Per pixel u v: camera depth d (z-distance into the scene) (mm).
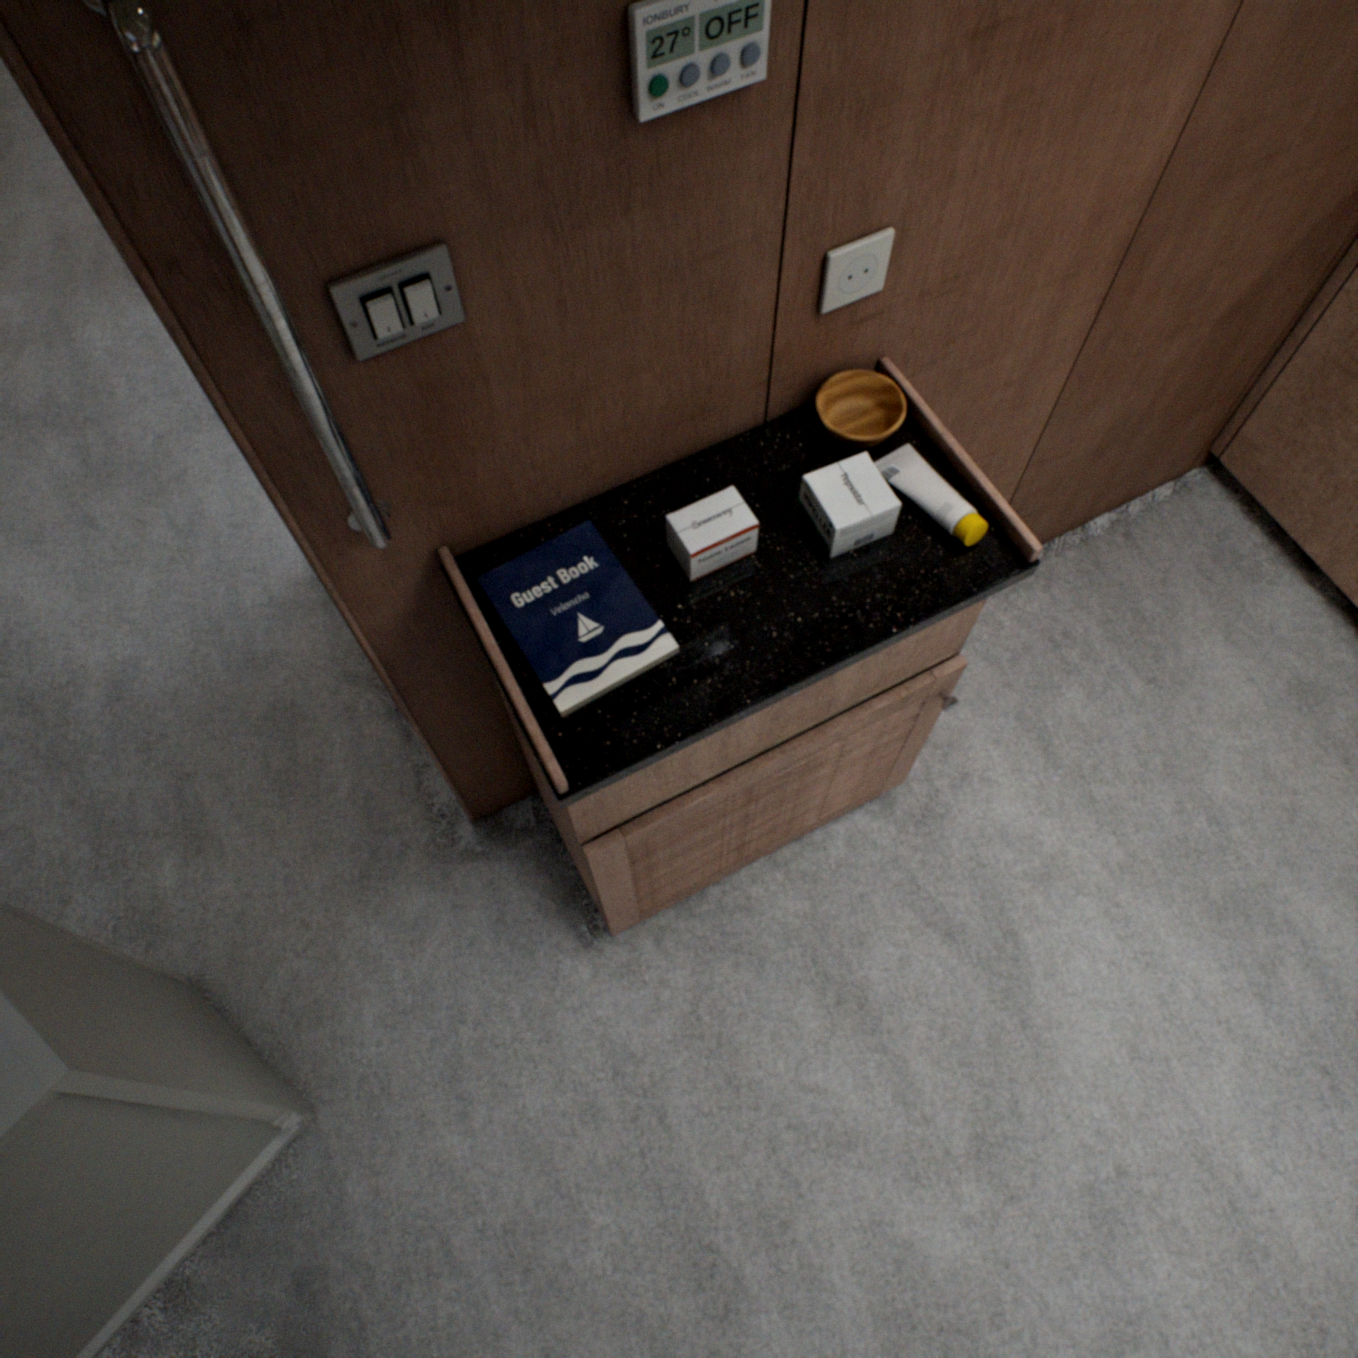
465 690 1497
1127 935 1823
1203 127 1239
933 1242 1616
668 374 1138
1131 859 1884
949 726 2004
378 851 1906
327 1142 1689
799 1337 1561
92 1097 1129
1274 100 1264
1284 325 1851
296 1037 1762
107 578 2174
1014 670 2056
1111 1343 1552
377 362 928
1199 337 1720
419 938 1835
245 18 649
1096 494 2092
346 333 878
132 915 1857
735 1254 1612
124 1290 1533
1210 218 1422
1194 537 2190
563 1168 1669
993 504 1217
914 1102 1707
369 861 1898
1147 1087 1712
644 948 1823
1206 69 1151
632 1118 1701
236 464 2302
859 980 1795
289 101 704
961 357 1406
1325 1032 1746
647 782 1277
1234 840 1897
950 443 1249
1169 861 1881
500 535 1231
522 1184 1659
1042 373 1556
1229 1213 1627
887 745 1615
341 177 768
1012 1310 1573
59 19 601
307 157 743
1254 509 2214
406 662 1359
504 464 1129
